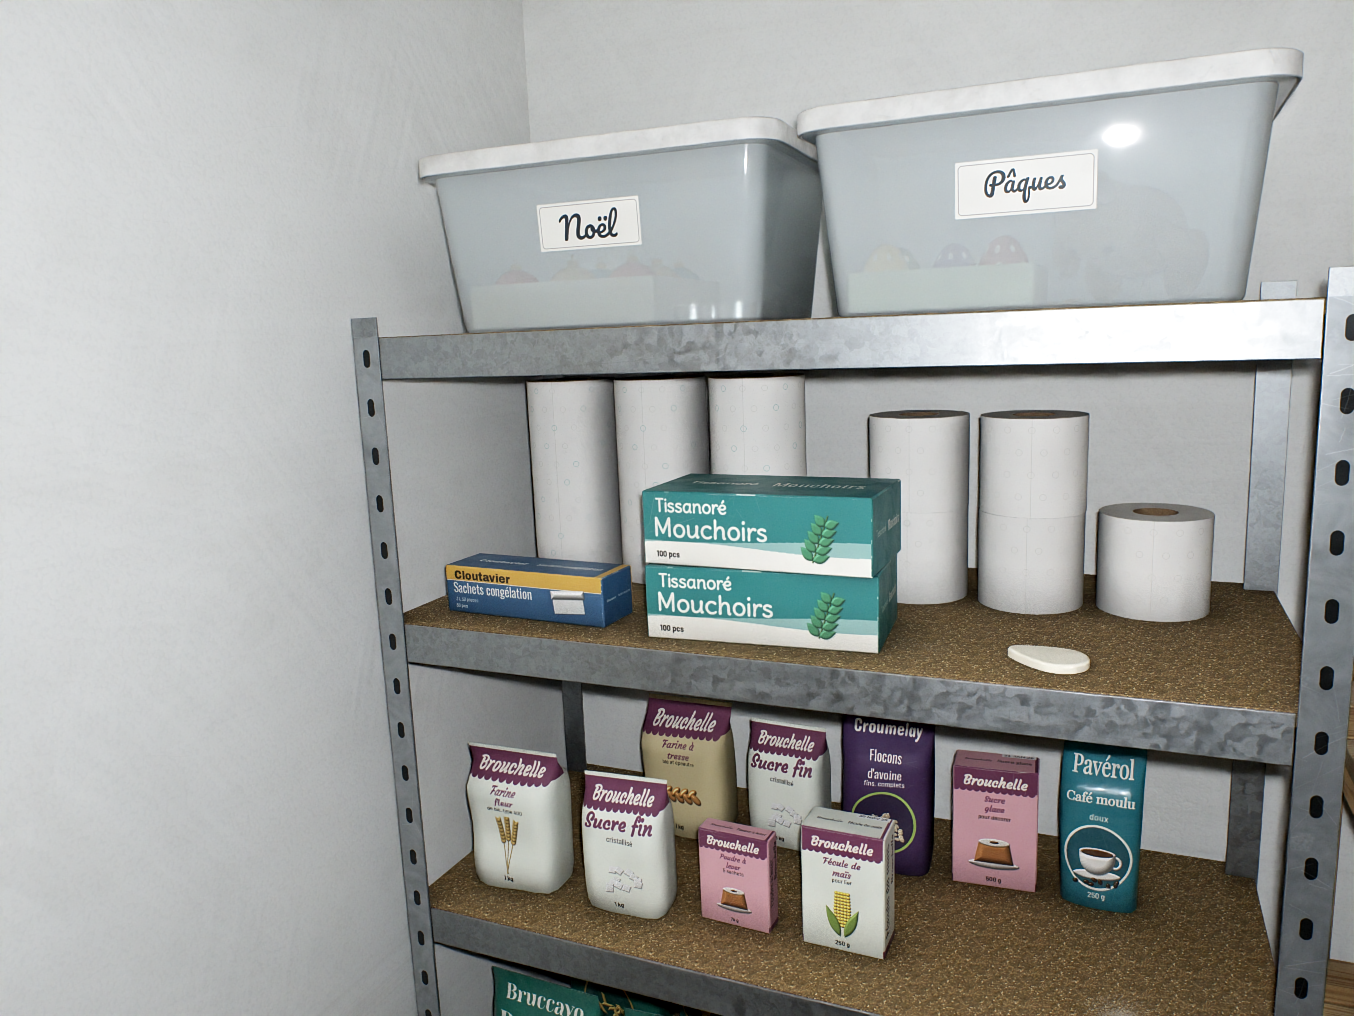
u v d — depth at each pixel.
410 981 1.182
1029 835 1.082
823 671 0.872
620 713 1.464
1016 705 0.809
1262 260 1.043
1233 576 1.106
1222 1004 0.901
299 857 1.012
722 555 0.935
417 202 1.149
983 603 1.038
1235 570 1.104
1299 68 0.716
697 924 1.060
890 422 1.032
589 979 1.038
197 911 0.899
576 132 1.332
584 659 0.971
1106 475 1.141
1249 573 1.049
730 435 1.104
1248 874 1.100
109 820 0.816
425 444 1.177
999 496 0.998
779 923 1.056
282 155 0.962
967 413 1.050
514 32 1.318
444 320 1.202
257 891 0.963
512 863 1.133
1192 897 1.069
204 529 0.894
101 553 0.802
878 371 1.226
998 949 0.996
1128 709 0.775
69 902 0.785
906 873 1.136
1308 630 0.714
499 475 1.321
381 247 1.096
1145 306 0.722
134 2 0.811
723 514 0.927
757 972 0.977
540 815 1.113
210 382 0.894
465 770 1.272
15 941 0.746
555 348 0.924
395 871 1.151
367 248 1.075
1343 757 0.719
